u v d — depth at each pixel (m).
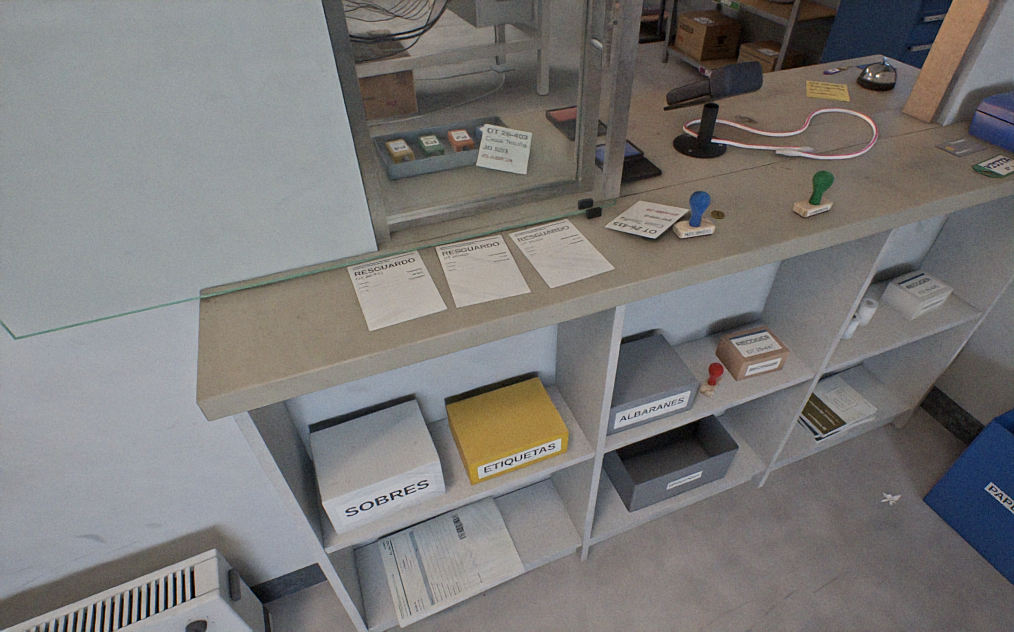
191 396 0.890
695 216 0.854
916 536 1.482
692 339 1.337
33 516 0.921
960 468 1.424
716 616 1.335
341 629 1.314
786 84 1.355
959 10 1.078
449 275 0.800
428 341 0.710
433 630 1.312
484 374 1.128
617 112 0.820
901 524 1.506
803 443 1.577
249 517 1.131
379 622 1.231
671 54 4.355
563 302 0.761
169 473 0.975
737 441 1.582
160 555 1.101
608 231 0.887
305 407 0.999
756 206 0.942
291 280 0.795
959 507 1.458
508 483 1.056
